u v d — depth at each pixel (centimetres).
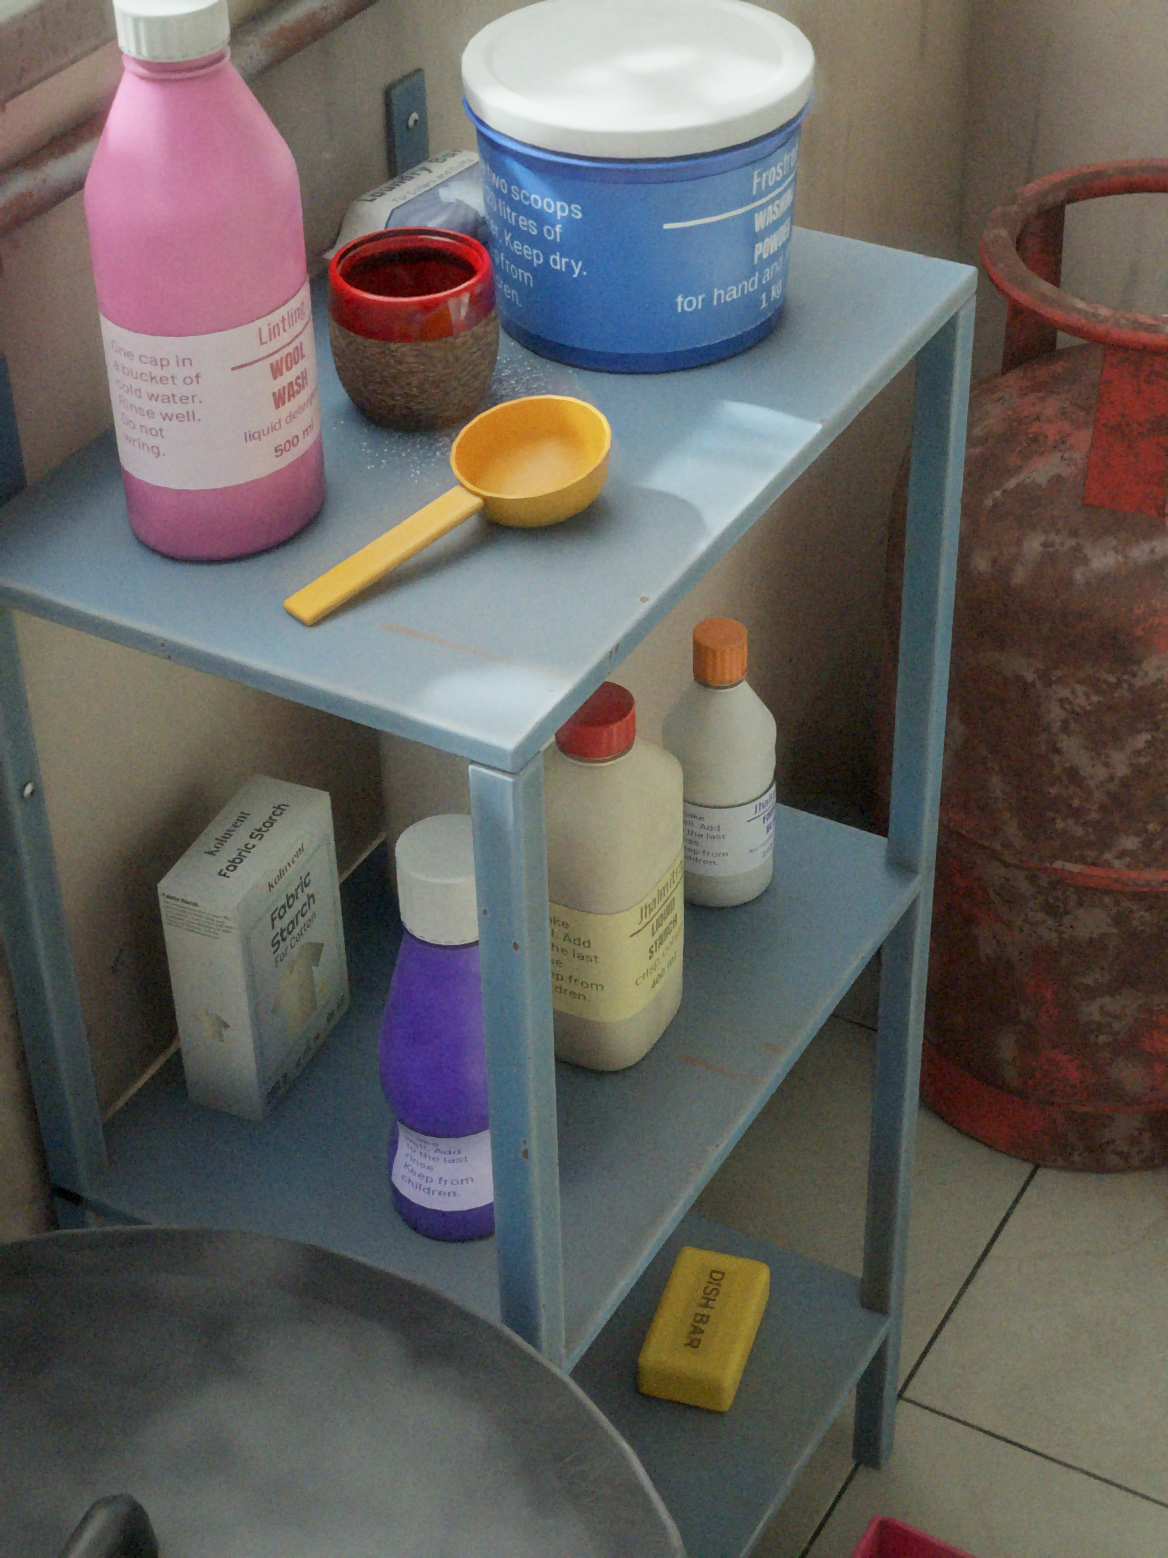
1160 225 187.9
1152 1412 172.1
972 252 196.3
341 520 106.1
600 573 102.8
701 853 136.2
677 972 130.4
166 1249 107.4
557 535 105.0
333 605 100.5
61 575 103.4
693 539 104.5
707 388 113.6
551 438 107.5
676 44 112.5
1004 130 189.8
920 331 117.5
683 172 108.8
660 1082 128.7
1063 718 164.2
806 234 124.5
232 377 99.1
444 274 112.7
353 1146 125.8
